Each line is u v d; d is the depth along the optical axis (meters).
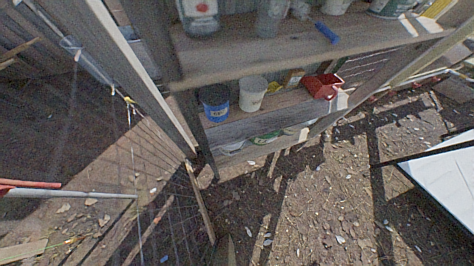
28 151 1.364
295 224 1.037
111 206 1.095
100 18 0.327
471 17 0.371
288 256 0.928
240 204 1.112
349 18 0.436
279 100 0.725
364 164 1.326
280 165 1.310
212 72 0.250
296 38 0.342
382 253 0.946
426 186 0.999
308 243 0.973
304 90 0.777
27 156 1.333
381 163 1.218
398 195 1.165
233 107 0.691
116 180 1.211
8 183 0.431
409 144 1.464
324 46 0.317
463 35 1.075
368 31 0.375
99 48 0.369
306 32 0.365
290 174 1.260
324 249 0.955
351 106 0.706
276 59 0.280
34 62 1.920
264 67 0.271
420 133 1.551
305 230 1.016
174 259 0.916
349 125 1.608
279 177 1.243
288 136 1.093
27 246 0.863
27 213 1.058
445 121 1.660
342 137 1.508
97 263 0.901
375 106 1.788
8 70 1.900
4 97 1.820
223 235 0.993
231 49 0.303
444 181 1.022
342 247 0.963
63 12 0.296
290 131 1.011
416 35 0.362
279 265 0.906
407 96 1.916
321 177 1.248
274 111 0.677
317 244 0.971
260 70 0.274
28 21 1.599
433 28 0.394
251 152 1.007
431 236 1.004
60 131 1.509
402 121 1.652
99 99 1.817
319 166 1.309
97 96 1.853
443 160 1.121
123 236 0.984
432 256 0.940
